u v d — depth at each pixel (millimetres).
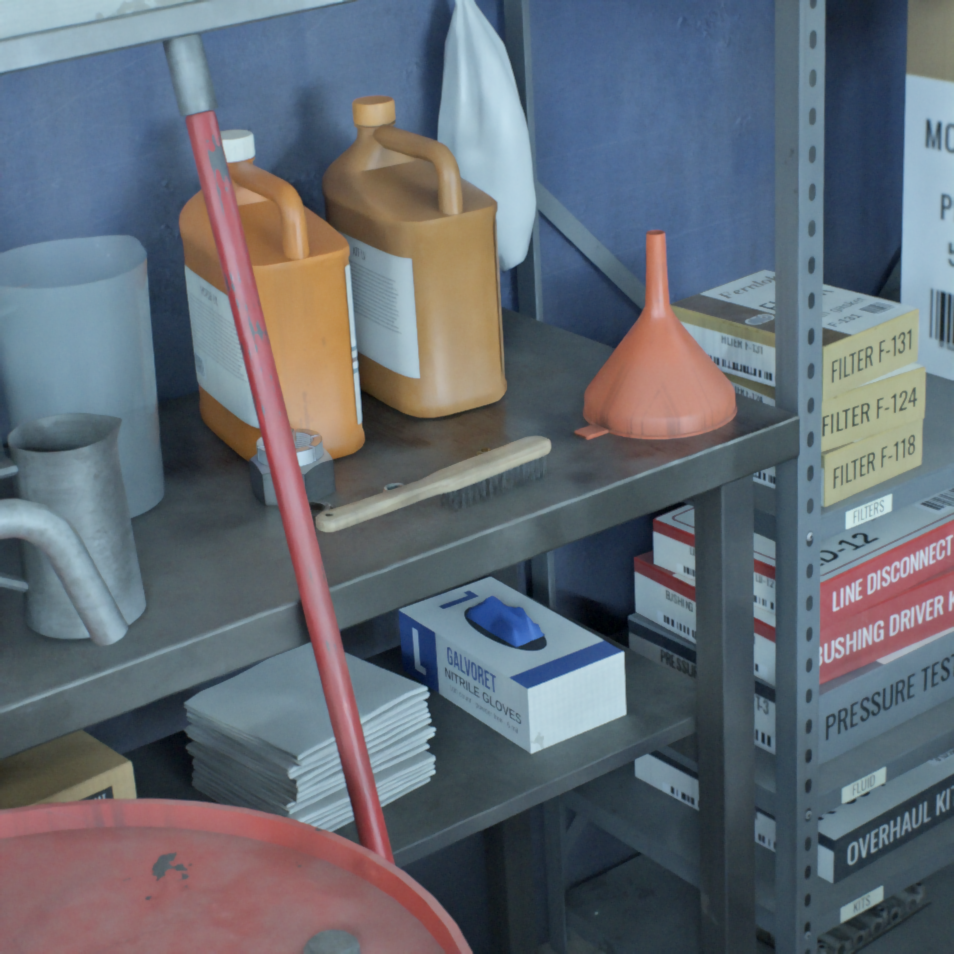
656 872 2915
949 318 2599
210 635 1781
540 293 2562
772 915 2491
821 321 2193
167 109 2210
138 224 2228
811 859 2436
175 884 1545
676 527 2553
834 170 2835
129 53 2166
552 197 2539
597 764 2221
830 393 2261
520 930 2744
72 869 1570
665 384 2112
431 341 2155
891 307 2337
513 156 2340
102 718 1739
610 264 2624
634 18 2554
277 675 2198
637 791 2747
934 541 2516
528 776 2198
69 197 2171
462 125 2344
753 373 2320
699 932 2784
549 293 2595
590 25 2517
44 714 1704
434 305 2142
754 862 2348
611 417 2125
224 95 2246
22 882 1558
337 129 2344
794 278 2160
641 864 2934
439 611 2384
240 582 1863
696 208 2703
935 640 2547
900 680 2524
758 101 2716
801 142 2103
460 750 2253
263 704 2141
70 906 1526
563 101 2524
